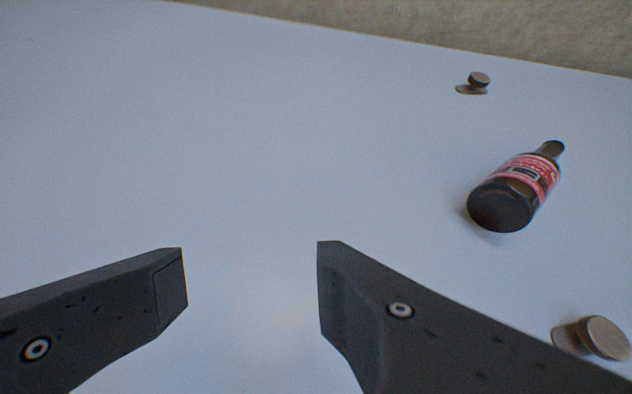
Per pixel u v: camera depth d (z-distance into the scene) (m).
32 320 0.055
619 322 0.259
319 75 0.451
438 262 0.277
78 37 0.447
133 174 0.302
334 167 0.337
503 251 0.291
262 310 0.235
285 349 0.219
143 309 0.078
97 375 0.198
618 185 0.368
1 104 0.344
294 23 0.550
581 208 0.338
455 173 0.351
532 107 0.457
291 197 0.305
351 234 0.285
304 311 0.237
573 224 0.322
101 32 0.462
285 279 0.252
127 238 0.260
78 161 0.305
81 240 0.254
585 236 0.313
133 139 0.332
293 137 0.361
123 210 0.276
